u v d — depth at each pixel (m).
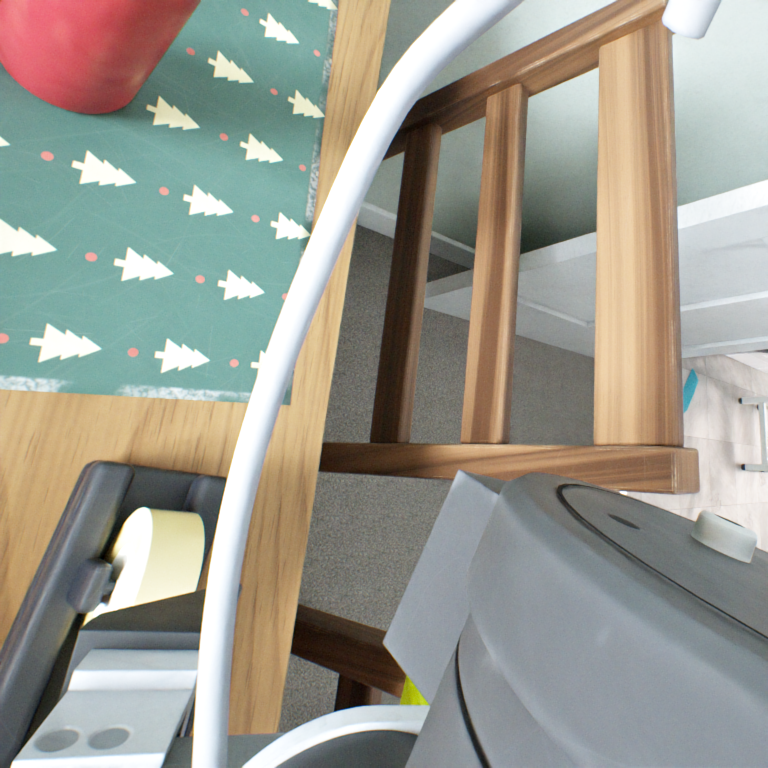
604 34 0.455
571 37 0.473
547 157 0.942
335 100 0.372
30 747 0.094
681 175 0.984
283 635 0.298
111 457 0.252
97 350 0.253
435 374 1.321
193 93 0.302
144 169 0.278
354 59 0.389
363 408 1.159
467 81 0.544
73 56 0.219
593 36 0.459
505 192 0.489
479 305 0.473
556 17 0.647
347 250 0.363
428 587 0.056
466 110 0.560
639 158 0.415
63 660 0.221
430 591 0.056
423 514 1.238
